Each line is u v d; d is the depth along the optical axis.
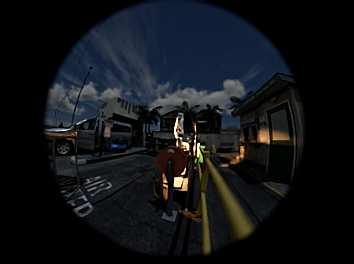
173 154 0.745
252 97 1.811
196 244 0.307
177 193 1.188
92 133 2.086
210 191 1.187
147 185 1.366
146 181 1.516
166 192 1.204
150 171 2.085
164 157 0.765
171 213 0.673
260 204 0.541
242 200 0.760
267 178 1.066
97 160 1.882
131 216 0.581
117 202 0.737
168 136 6.643
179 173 0.703
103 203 0.621
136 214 0.631
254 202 0.626
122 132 4.363
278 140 1.136
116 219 0.472
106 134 2.434
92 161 1.701
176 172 0.713
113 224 0.398
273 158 1.224
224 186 0.252
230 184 1.301
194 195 1.118
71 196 0.433
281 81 0.756
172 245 0.309
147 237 0.365
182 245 0.308
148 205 0.833
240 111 2.896
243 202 0.713
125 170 1.866
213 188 1.272
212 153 5.087
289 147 0.794
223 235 0.341
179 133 1.138
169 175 0.701
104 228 0.311
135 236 0.347
